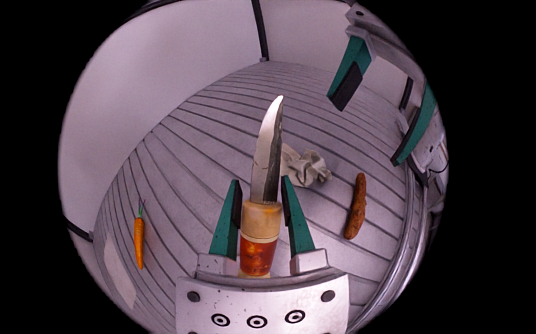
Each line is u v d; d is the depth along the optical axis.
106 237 0.196
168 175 0.303
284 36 0.543
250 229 0.091
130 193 0.292
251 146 0.310
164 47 0.279
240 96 0.459
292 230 0.065
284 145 0.283
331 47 0.432
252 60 0.725
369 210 0.181
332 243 0.171
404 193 0.161
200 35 0.359
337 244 0.167
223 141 0.336
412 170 0.155
